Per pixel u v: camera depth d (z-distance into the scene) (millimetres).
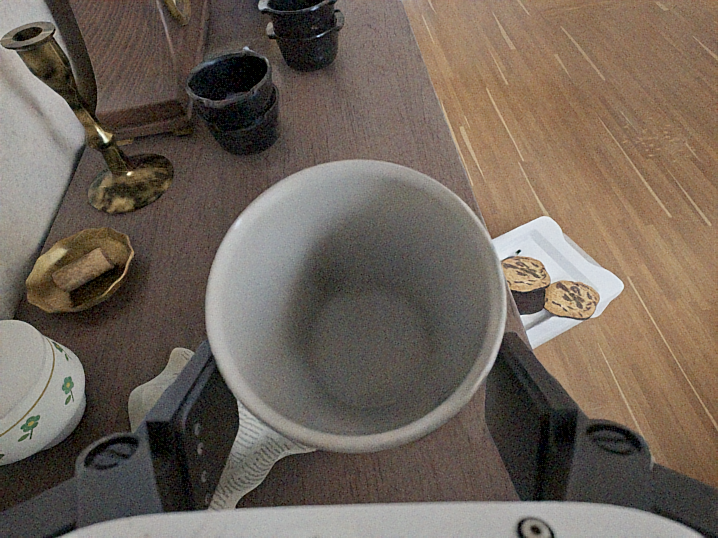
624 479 77
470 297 142
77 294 414
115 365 371
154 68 538
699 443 1050
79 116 430
